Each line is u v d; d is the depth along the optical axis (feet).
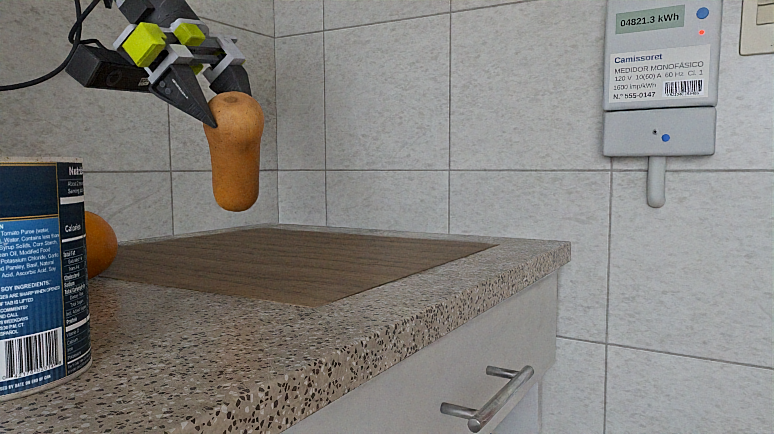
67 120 2.562
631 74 2.469
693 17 2.342
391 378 1.439
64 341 0.974
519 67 2.901
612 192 2.727
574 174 2.807
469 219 3.098
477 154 3.047
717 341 2.560
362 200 3.430
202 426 0.846
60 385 0.968
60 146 2.540
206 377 0.997
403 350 1.362
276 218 3.747
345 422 1.272
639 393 2.738
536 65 2.858
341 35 3.415
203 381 0.978
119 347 1.165
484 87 3.000
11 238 0.897
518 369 2.320
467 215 3.102
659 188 2.532
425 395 1.607
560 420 2.936
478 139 3.038
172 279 1.838
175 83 1.736
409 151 3.248
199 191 3.200
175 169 3.058
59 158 0.956
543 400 2.972
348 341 1.194
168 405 0.883
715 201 2.522
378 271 1.961
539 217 2.908
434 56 3.127
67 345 0.981
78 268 1.007
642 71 2.447
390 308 1.467
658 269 2.654
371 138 3.366
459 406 1.676
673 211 2.605
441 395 1.698
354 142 3.427
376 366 1.259
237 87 1.987
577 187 2.805
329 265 2.082
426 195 3.216
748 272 2.482
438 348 1.667
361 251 2.417
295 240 2.778
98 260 1.780
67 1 2.544
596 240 2.780
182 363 1.068
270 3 3.620
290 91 3.637
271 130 3.673
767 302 2.457
